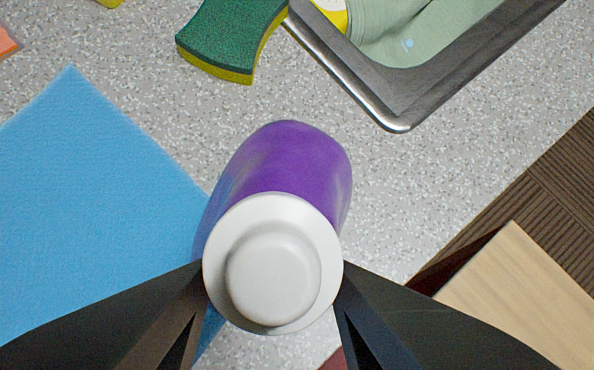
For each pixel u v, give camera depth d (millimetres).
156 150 431
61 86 441
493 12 511
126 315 96
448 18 709
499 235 466
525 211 1451
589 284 1403
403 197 444
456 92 481
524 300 450
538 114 483
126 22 470
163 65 461
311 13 490
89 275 396
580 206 1473
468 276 451
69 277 394
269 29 465
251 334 396
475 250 481
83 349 82
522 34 506
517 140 472
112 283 396
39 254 397
